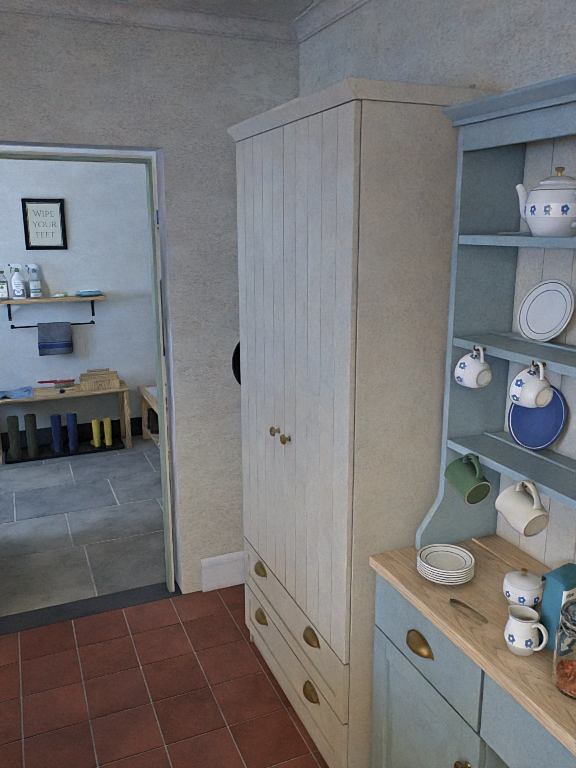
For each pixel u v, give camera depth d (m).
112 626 2.955
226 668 2.673
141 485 4.547
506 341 1.638
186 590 3.211
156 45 2.634
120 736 2.321
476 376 1.569
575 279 1.561
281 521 2.298
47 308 5.131
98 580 3.336
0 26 2.413
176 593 3.216
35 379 5.209
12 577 3.368
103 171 5.079
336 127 1.664
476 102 1.473
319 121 1.747
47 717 2.412
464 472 1.648
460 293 1.687
